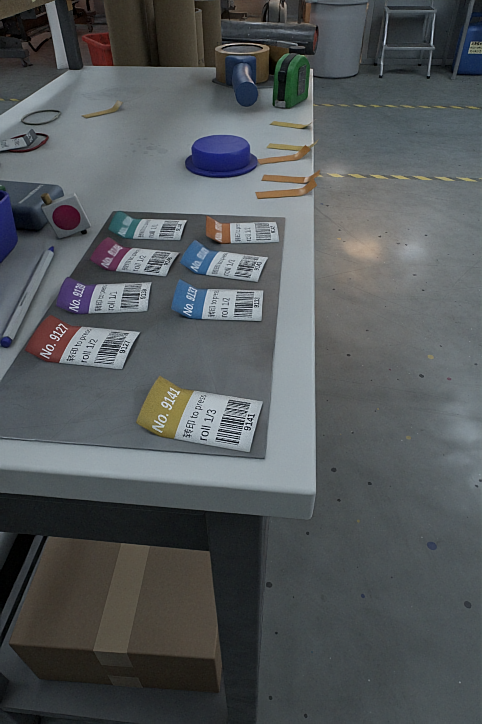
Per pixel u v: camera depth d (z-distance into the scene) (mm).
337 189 2735
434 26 4401
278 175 606
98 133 730
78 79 967
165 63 1119
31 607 756
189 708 793
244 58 864
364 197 2655
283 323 390
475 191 2696
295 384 339
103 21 6824
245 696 614
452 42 4742
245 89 769
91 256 446
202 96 870
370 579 1143
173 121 768
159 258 456
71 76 986
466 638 1048
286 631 1062
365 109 3819
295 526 1243
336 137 3358
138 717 785
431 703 963
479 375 1637
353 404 1547
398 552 1190
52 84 941
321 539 1216
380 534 1224
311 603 1104
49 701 802
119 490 295
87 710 792
